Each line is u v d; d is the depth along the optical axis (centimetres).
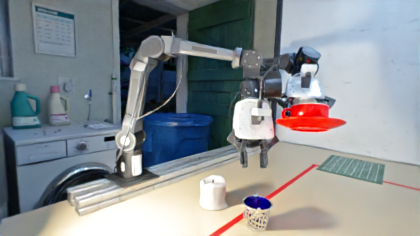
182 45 62.0
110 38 194.5
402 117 105.2
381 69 108.4
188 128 183.4
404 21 102.2
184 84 272.2
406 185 79.4
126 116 65.9
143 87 62.3
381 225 54.8
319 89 63.1
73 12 170.4
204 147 201.4
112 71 198.6
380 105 109.6
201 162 87.2
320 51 128.3
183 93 276.0
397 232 52.2
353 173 89.4
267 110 51.5
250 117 57.4
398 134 106.4
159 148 184.8
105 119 187.4
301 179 82.7
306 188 75.1
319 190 73.7
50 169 118.7
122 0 303.4
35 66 157.5
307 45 133.1
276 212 59.7
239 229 52.0
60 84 169.1
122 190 63.2
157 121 180.4
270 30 206.6
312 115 52.5
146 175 70.5
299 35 135.9
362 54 114.3
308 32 132.1
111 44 195.7
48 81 164.1
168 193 69.2
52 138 117.9
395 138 107.0
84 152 130.3
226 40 220.6
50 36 161.8
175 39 60.9
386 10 105.6
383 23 106.8
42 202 115.3
